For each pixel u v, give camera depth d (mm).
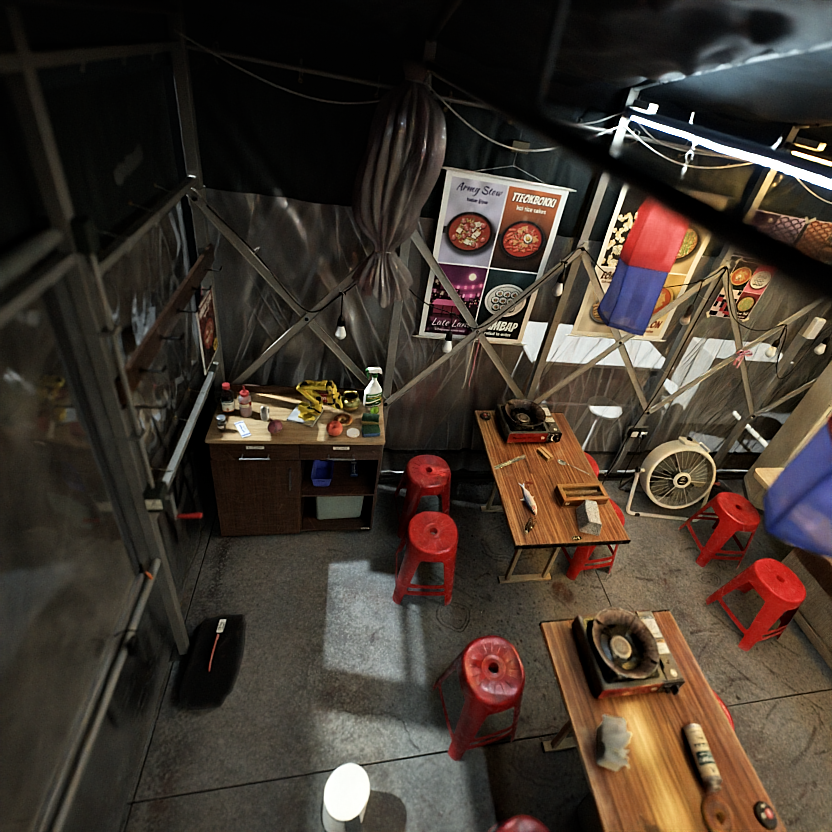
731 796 1651
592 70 1526
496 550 3162
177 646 2271
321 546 2943
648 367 3920
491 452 2852
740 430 3857
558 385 3179
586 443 4063
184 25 1809
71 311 1236
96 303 1282
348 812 1771
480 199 2422
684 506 3610
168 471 1979
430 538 2604
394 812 2003
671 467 3547
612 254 2743
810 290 294
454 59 2073
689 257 2861
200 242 2246
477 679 2065
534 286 2697
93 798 1595
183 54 1829
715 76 1835
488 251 2602
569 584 3057
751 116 2186
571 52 1468
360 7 1520
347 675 2389
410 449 3785
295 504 2753
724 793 1654
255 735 2125
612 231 2661
